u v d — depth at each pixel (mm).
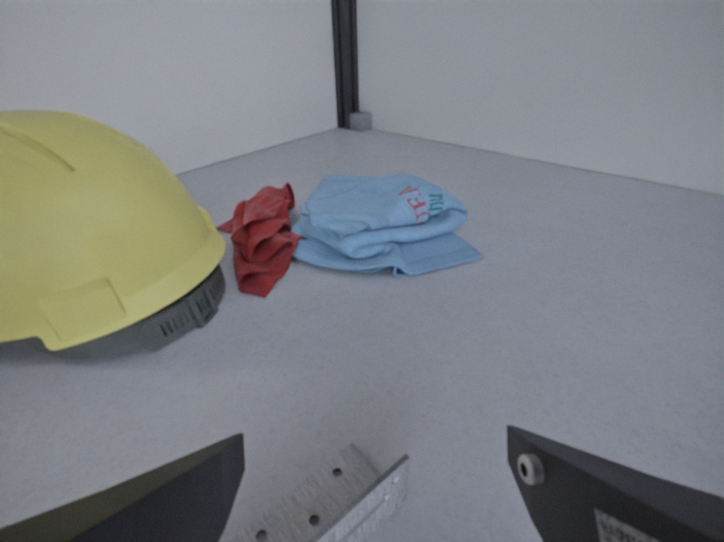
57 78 507
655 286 383
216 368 302
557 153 681
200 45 630
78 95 531
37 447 249
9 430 259
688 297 367
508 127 715
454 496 220
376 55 824
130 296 286
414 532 205
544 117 669
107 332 277
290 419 263
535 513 86
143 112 600
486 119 735
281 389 284
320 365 303
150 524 66
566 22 591
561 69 622
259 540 203
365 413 266
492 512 213
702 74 522
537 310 355
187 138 666
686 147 566
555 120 660
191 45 619
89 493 224
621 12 546
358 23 818
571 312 352
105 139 294
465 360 305
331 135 875
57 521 57
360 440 250
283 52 751
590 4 564
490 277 400
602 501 65
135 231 284
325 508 213
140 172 298
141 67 576
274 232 450
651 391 278
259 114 758
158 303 295
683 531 50
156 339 307
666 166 591
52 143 267
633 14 539
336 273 410
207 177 660
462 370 297
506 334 329
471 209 538
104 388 288
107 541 57
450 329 335
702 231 475
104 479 231
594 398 274
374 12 784
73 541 52
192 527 77
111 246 273
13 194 247
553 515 79
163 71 601
